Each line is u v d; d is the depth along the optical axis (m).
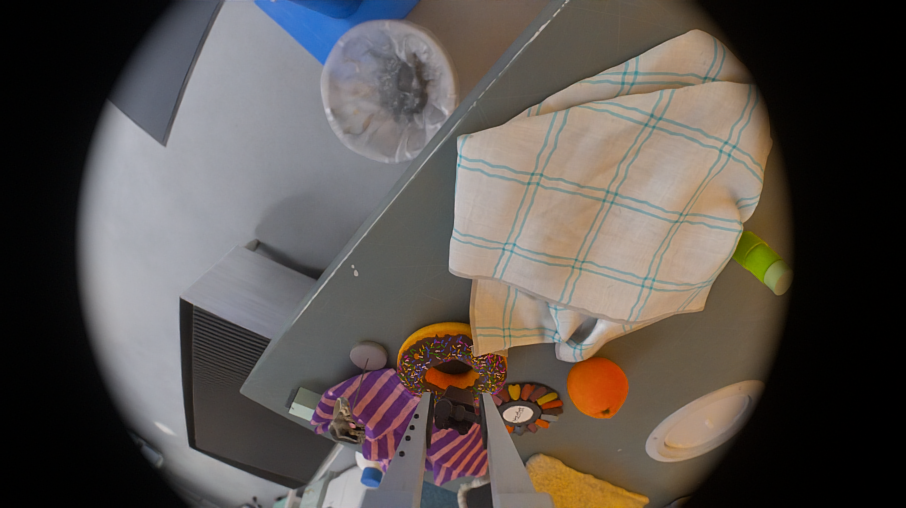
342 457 2.083
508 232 0.222
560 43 0.175
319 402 0.333
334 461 2.129
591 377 0.272
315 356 0.327
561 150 0.191
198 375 1.071
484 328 0.261
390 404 0.312
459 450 0.352
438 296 0.275
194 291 0.886
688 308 0.248
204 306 0.866
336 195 1.100
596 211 0.211
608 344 0.292
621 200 0.206
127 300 1.475
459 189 0.217
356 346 0.307
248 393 0.377
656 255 0.218
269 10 0.808
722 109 0.161
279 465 1.470
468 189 0.213
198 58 0.887
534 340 0.279
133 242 1.274
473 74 0.883
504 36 0.827
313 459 1.412
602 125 0.180
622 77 0.169
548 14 0.183
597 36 0.171
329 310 0.292
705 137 0.174
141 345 1.664
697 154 0.178
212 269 0.980
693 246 0.212
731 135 0.167
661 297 0.225
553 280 0.239
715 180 0.187
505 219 0.215
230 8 0.813
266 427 1.254
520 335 0.273
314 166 1.052
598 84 0.175
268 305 0.985
